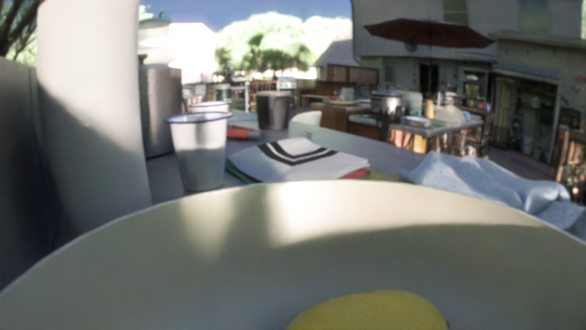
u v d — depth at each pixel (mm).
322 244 145
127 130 208
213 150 322
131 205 219
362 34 10708
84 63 156
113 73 180
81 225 189
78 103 162
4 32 2881
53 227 207
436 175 310
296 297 135
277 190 139
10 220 112
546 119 3540
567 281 64
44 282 59
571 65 2919
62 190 177
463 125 2163
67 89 154
